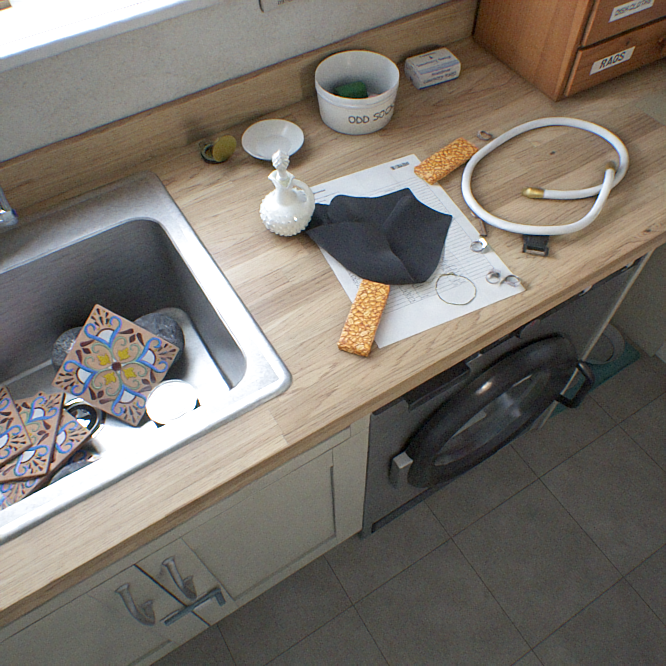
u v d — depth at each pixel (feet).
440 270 2.884
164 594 3.243
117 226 3.113
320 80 3.520
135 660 3.940
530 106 3.603
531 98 3.648
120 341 3.164
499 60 3.883
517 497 5.244
